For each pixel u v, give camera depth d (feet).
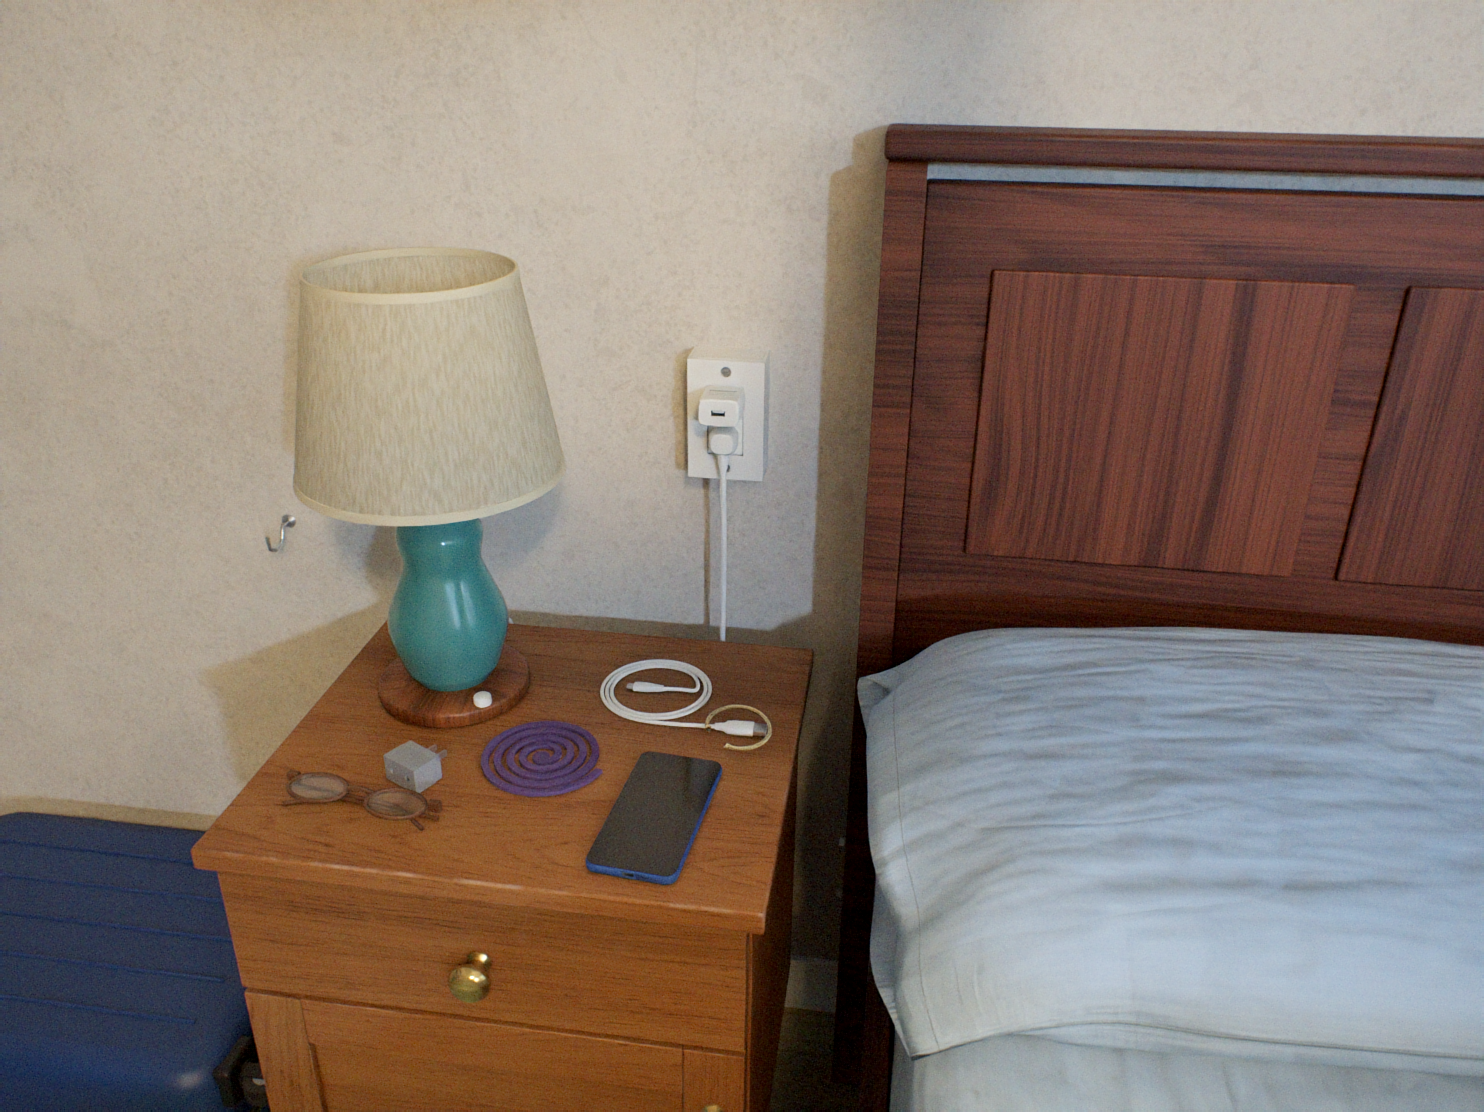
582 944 3.012
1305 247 3.280
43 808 5.126
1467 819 2.610
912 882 2.734
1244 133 3.219
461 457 3.086
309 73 3.629
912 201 3.165
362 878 2.999
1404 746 2.818
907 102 3.406
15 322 4.146
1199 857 2.546
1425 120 3.227
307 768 3.362
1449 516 3.514
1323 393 3.419
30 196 3.938
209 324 4.036
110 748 4.921
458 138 3.643
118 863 4.609
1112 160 3.185
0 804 5.156
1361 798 2.663
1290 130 3.287
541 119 3.582
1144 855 2.560
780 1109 4.477
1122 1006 2.408
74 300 4.075
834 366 3.767
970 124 3.405
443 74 3.569
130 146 3.813
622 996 3.068
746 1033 3.099
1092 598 3.819
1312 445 3.487
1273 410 3.461
